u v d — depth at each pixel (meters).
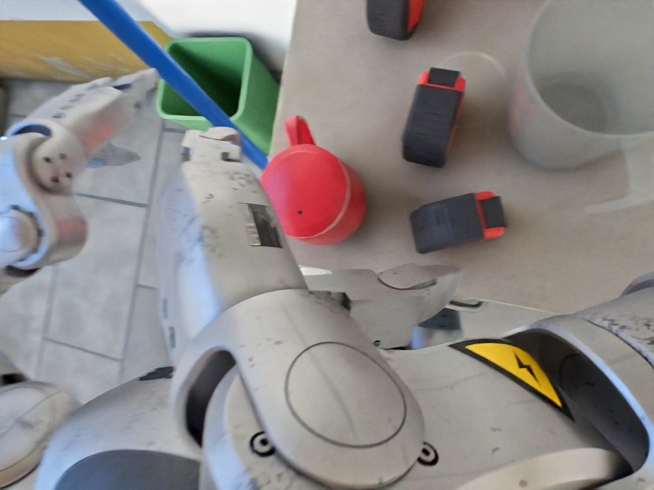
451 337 0.577
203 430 0.126
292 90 0.484
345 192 0.356
